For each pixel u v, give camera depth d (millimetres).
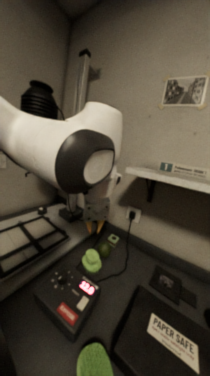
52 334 255
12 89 589
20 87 619
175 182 302
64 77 833
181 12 398
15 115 142
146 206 596
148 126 545
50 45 679
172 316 288
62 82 831
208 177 292
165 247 563
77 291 323
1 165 627
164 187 537
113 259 536
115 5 546
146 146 562
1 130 132
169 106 484
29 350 217
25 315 278
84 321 272
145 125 552
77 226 700
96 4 610
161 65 477
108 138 164
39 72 679
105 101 660
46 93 424
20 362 197
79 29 708
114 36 577
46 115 438
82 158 119
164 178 317
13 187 725
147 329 256
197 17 373
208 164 433
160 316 287
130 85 567
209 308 359
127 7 514
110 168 184
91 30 655
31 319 274
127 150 620
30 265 406
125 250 604
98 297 347
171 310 303
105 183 230
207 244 460
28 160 137
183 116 460
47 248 472
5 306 284
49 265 439
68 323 246
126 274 469
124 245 640
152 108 524
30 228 581
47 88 445
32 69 641
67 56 798
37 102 405
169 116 490
